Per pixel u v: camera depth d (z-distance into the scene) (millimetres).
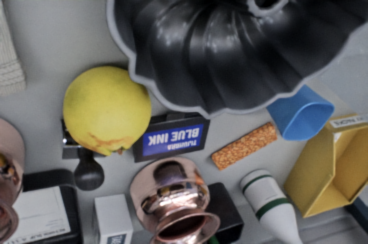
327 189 731
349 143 684
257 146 547
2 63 280
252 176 622
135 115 309
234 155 542
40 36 308
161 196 457
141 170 500
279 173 678
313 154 613
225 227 543
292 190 694
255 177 619
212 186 603
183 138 459
